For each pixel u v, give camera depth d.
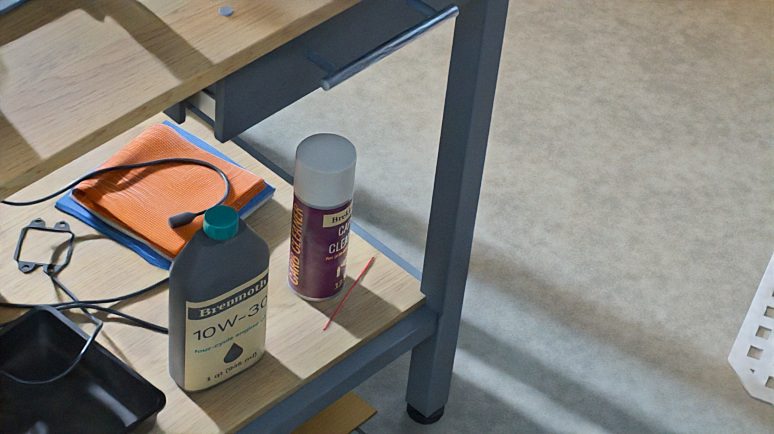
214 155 2.425
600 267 2.661
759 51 3.018
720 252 2.695
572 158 2.816
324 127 2.833
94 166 2.436
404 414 2.456
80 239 2.344
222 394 2.184
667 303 2.620
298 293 2.295
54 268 2.304
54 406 2.153
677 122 2.886
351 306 2.291
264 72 1.789
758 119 2.902
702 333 2.584
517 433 2.444
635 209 2.747
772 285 2.649
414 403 2.433
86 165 2.436
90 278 2.299
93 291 2.284
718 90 2.945
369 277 2.327
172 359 2.168
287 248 2.353
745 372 2.533
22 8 1.714
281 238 2.365
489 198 2.746
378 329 2.270
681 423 2.470
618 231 2.714
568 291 2.626
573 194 2.762
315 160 2.171
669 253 2.688
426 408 2.419
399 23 1.906
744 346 2.566
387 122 2.848
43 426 2.132
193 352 2.133
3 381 2.174
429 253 2.267
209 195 2.368
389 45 1.835
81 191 2.365
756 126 2.890
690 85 2.949
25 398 2.158
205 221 2.056
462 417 2.458
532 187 2.768
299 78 1.834
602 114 2.889
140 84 1.650
